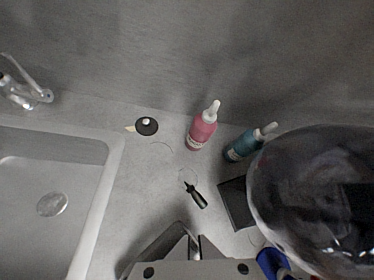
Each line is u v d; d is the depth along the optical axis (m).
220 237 0.309
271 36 0.217
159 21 0.207
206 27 0.210
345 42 0.219
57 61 0.276
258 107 0.367
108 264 0.244
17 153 0.438
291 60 0.249
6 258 0.370
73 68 0.288
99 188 0.283
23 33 0.232
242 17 0.197
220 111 0.391
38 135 0.316
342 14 0.189
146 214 0.289
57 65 0.284
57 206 0.439
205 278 0.070
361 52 0.231
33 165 0.464
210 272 0.074
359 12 0.186
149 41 0.233
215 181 0.359
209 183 0.352
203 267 0.077
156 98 0.357
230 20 0.201
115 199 0.285
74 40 0.238
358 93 0.308
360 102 0.332
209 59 0.255
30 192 0.435
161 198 0.309
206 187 0.346
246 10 0.190
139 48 0.244
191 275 0.072
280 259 0.315
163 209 0.301
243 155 0.328
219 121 0.436
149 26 0.213
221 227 0.318
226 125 0.444
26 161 0.463
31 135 0.318
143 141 0.350
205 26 0.209
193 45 0.235
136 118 0.370
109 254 0.249
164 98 0.355
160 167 0.335
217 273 0.073
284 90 0.312
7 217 0.400
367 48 0.225
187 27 0.212
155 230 0.282
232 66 0.266
